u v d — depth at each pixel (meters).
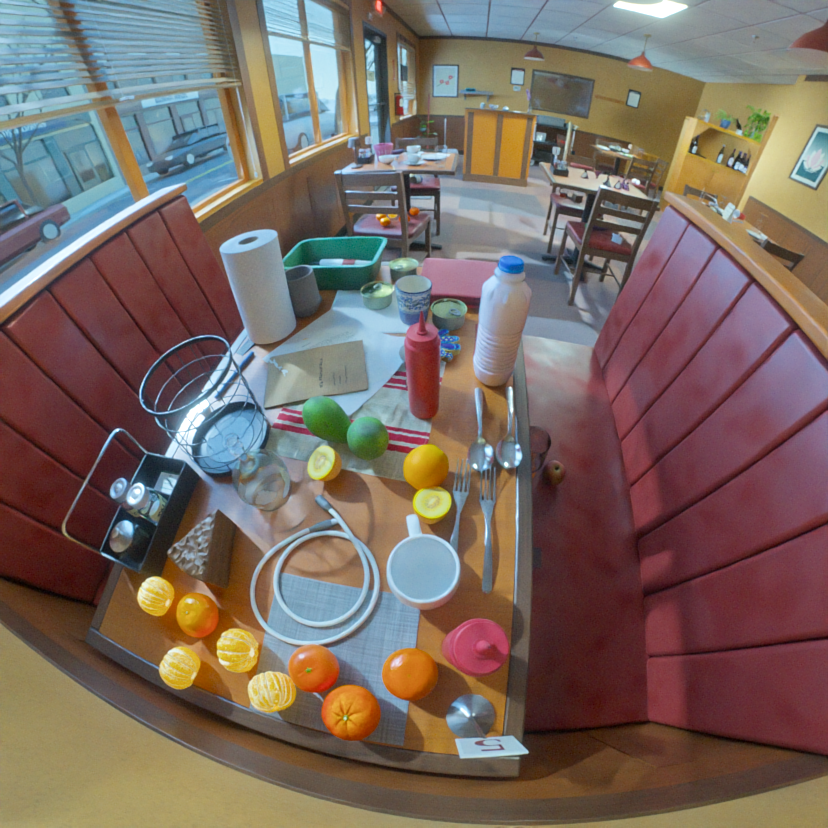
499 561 0.442
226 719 0.316
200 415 0.599
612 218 3.493
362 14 1.886
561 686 0.537
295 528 0.469
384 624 0.388
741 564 0.399
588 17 2.162
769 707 0.255
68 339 0.553
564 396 1.024
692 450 0.591
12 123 0.358
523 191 3.921
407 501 0.500
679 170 3.481
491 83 4.435
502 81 4.373
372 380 0.648
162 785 0.140
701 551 0.499
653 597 0.601
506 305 0.487
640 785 0.223
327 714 0.274
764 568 0.351
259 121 1.279
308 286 0.725
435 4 2.299
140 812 0.107
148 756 0.166
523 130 3.443
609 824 0.165
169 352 0.450
